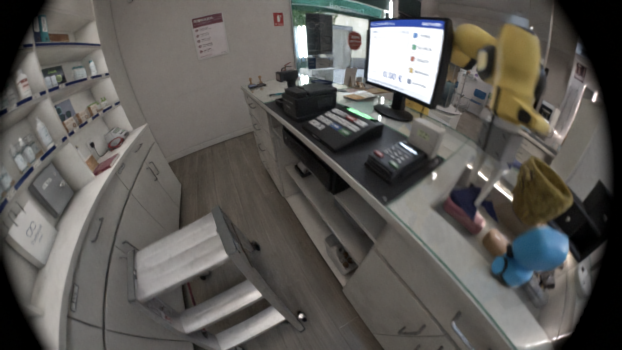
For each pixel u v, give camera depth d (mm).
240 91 2249
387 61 576
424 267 261
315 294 930
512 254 132
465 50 283
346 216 831
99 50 521
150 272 360
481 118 3204
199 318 431
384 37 526
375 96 875
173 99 1813
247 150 2273
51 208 255
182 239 461
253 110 1285
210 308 467
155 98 1660
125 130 959
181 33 1357
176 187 1504
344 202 542
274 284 992
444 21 274
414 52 438
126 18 813
